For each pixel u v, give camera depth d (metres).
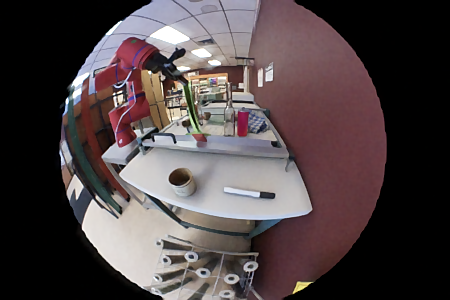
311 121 0.238
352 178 0.069
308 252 0.087
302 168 0.283
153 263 0.322
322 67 0.116
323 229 0.095
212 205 0.224
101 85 0.125
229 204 0.225
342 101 0.093
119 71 0.162
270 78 0.625
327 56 0.072
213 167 0.337
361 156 0.051
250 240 0.683
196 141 0.362
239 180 0.288
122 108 0.447
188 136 0.375
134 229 0.604
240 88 7.291
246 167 0.332
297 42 0.161
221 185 0.275
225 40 2.075
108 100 0.785
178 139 0.376
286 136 0.443
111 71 0.129
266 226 0.343
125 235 0.465
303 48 0.151
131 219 0.702
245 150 0.307
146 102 0.570
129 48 0.098
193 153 0.404
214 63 5.422
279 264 0.157
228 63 5.521
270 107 0.723
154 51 0.166
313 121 0.227
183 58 3.509
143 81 1.380
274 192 0.242
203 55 3.571
